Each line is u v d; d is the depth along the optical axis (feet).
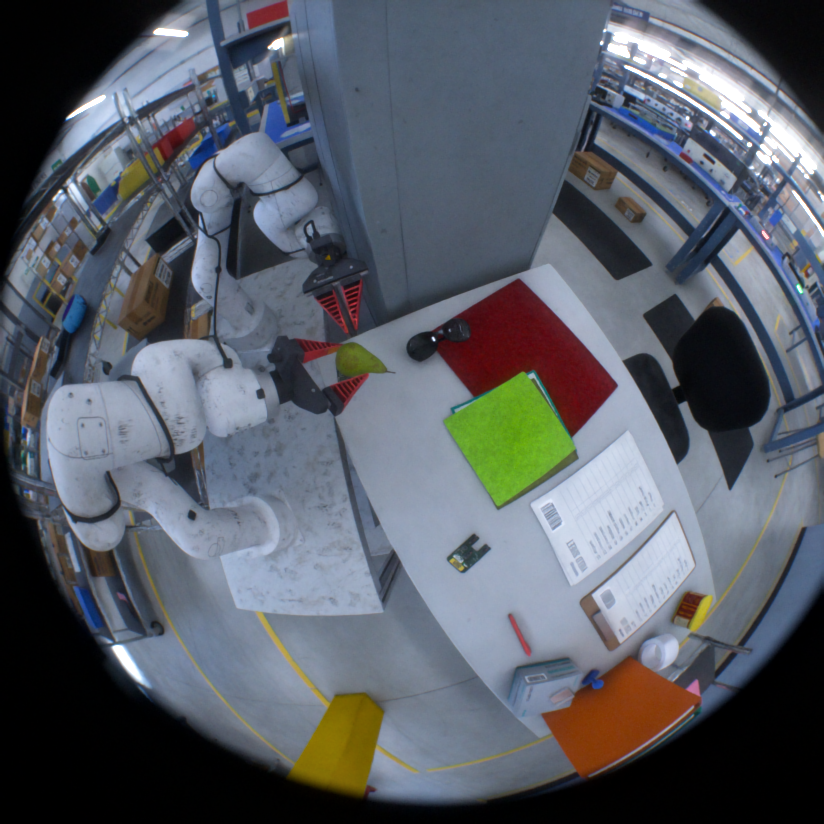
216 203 0.975
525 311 2.076
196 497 1.696
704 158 3.413
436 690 2.288
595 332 2.044
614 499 1.522
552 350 1.951
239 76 5.648
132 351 1.787
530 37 0.602
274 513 1.367
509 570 1.371
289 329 2.146
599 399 1.809
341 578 1.423
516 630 1.162
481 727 1.736
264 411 1.033
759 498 3.265
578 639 1.099
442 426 1.737
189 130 2.800
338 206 2.744
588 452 1.673
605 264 5.701
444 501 1.553
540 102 0.998
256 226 6.111
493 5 0.425
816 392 2.440
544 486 1.590
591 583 1.294
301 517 1.580
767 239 2.608
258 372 1.050
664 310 5.272
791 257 2.368
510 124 1.107
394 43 0.552
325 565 1.453
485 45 0.638
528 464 1.617
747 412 1.694
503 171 1.414
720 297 5.779
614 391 1.849
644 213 6.340
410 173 1.208
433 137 1.059
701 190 9.671
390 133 0.961
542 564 1.380
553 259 5.667
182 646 1.673
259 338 1.972
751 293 6.199
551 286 2.206
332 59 0.583
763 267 7.422
